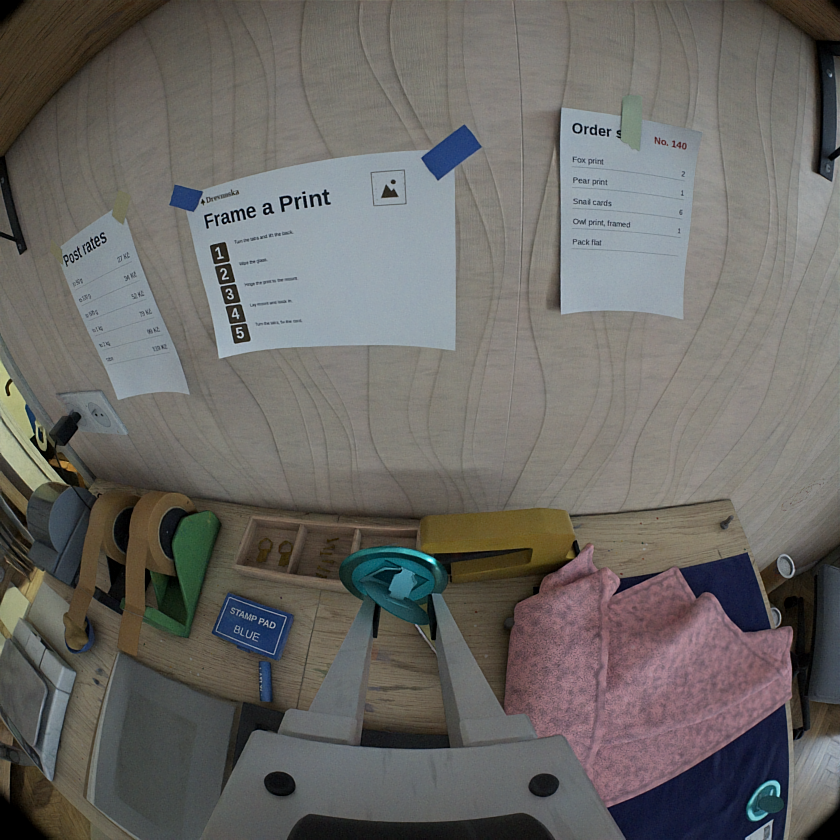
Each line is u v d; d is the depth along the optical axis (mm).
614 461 363
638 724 205
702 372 273
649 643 263
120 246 222
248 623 332
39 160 138
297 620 351
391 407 333
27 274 226
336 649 325
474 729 64
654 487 394
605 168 177
